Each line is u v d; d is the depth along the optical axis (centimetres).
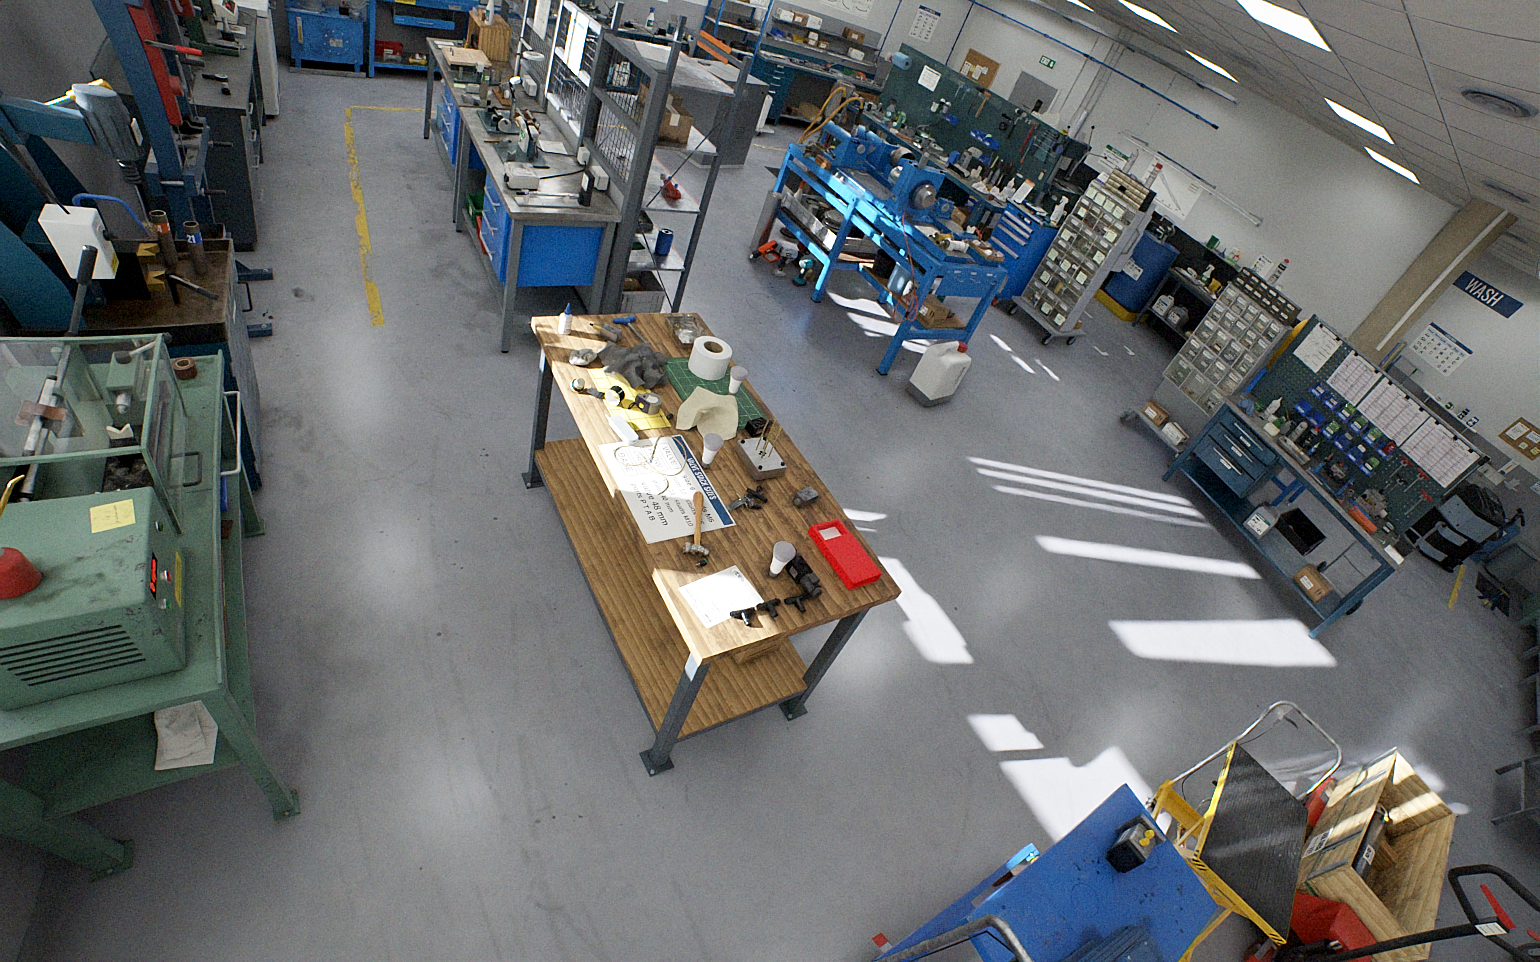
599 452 218.1
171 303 200.5
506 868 195.6
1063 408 572.9
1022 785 286.9
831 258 518.4
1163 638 397.0
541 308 377.8
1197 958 249.1
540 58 410.0
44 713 111.1
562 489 286.2
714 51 340.1
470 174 469.4
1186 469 538.5
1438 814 287.0
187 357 179.4
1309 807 312.8
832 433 423.0
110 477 143.0
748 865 224.6
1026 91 946.7
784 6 831.0
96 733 141.3
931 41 985.8
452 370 343.9
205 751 148.8
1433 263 493.4
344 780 193.6
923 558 370.6
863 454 418.9
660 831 222.6
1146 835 181.9
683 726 230.8
